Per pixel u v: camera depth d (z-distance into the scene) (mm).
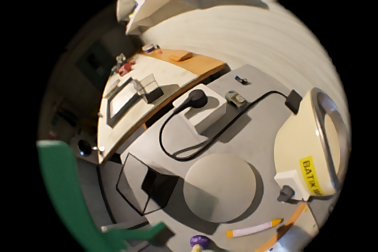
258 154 171
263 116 197
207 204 144
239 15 118
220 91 252
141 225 302
